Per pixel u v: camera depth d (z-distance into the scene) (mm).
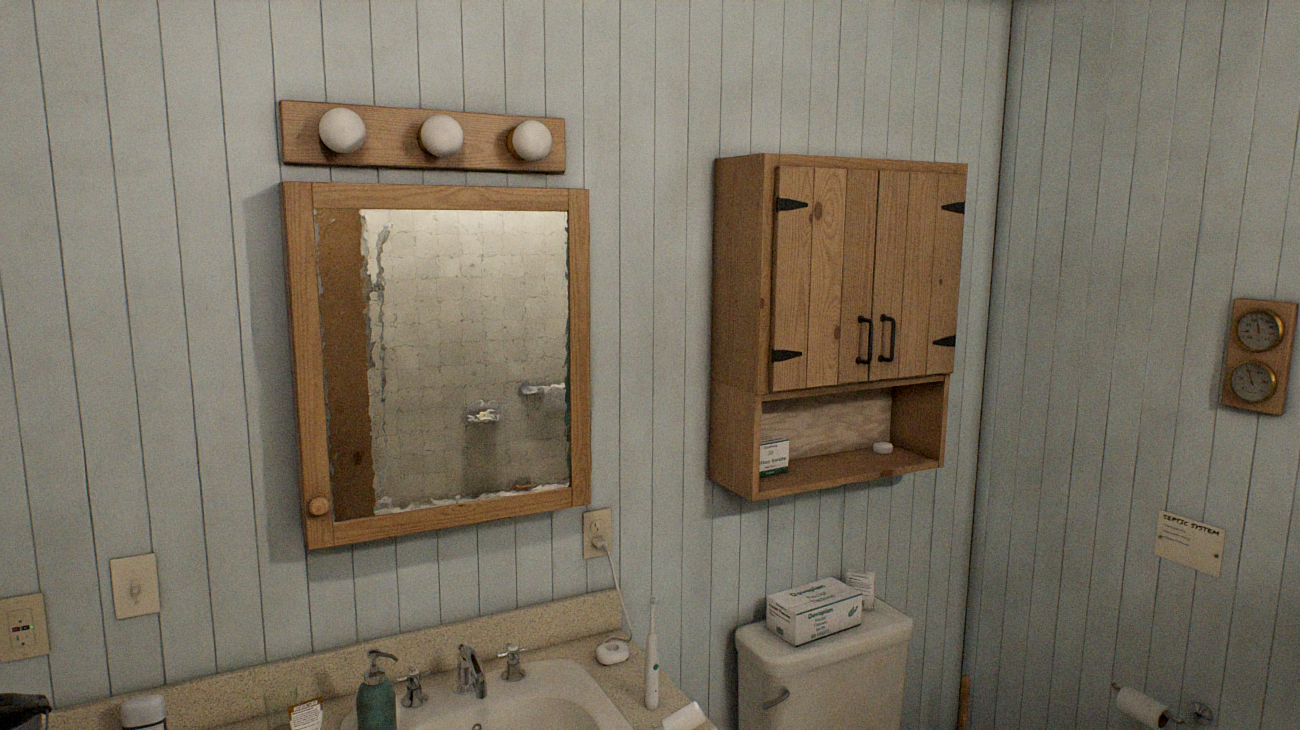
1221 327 1828
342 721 1562
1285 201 1701
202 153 1422
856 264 1847
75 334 1377
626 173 1795
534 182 1703
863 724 2123
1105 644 2133
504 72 1641
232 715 1567
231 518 1533
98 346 1395
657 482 1953
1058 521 2231
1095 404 2111
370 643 1674
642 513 1947
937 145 2198
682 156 1852
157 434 1456
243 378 1507
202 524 1511
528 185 1698
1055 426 2219
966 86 2214
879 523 2314
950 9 2147
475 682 1547
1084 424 2143
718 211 1889
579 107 1722
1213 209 1826
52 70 1310
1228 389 1806
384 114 1526
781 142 1968
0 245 1314
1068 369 2172
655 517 1966
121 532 1453
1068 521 2205
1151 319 1968
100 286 1383
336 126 1400
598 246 1791
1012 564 2377
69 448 1398
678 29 1800
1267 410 1740
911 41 2104
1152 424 1982
